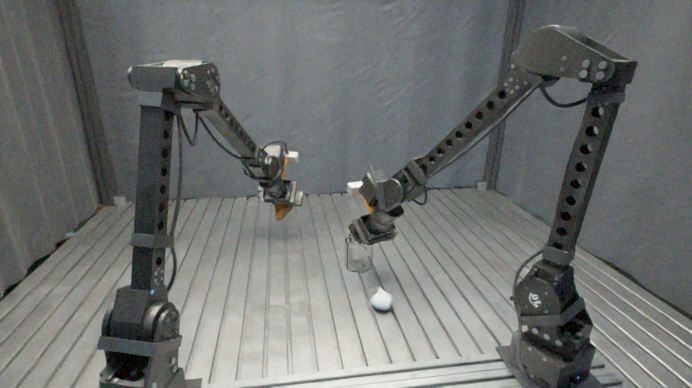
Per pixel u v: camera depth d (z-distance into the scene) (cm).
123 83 143.2
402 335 88.0
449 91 163.1
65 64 133.2
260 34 144.7
